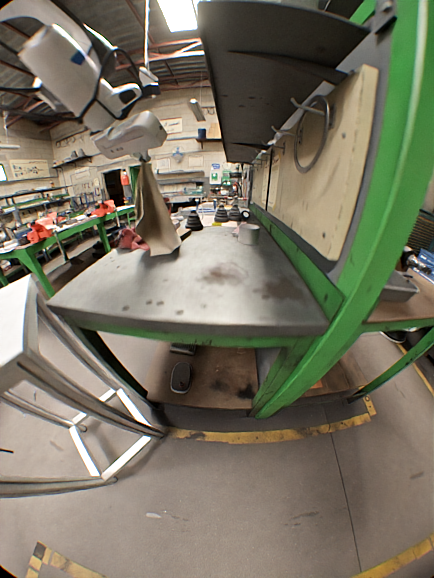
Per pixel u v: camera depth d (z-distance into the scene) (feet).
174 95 9.547
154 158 13.423
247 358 2.922
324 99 0.395
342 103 0.422
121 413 1.262
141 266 1.351
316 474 1.545
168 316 0.863
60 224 4.605
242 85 0.630
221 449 2.030
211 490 1.463
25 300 0.739
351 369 2.545
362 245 0.616
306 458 1.798
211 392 2.349
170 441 2.078
